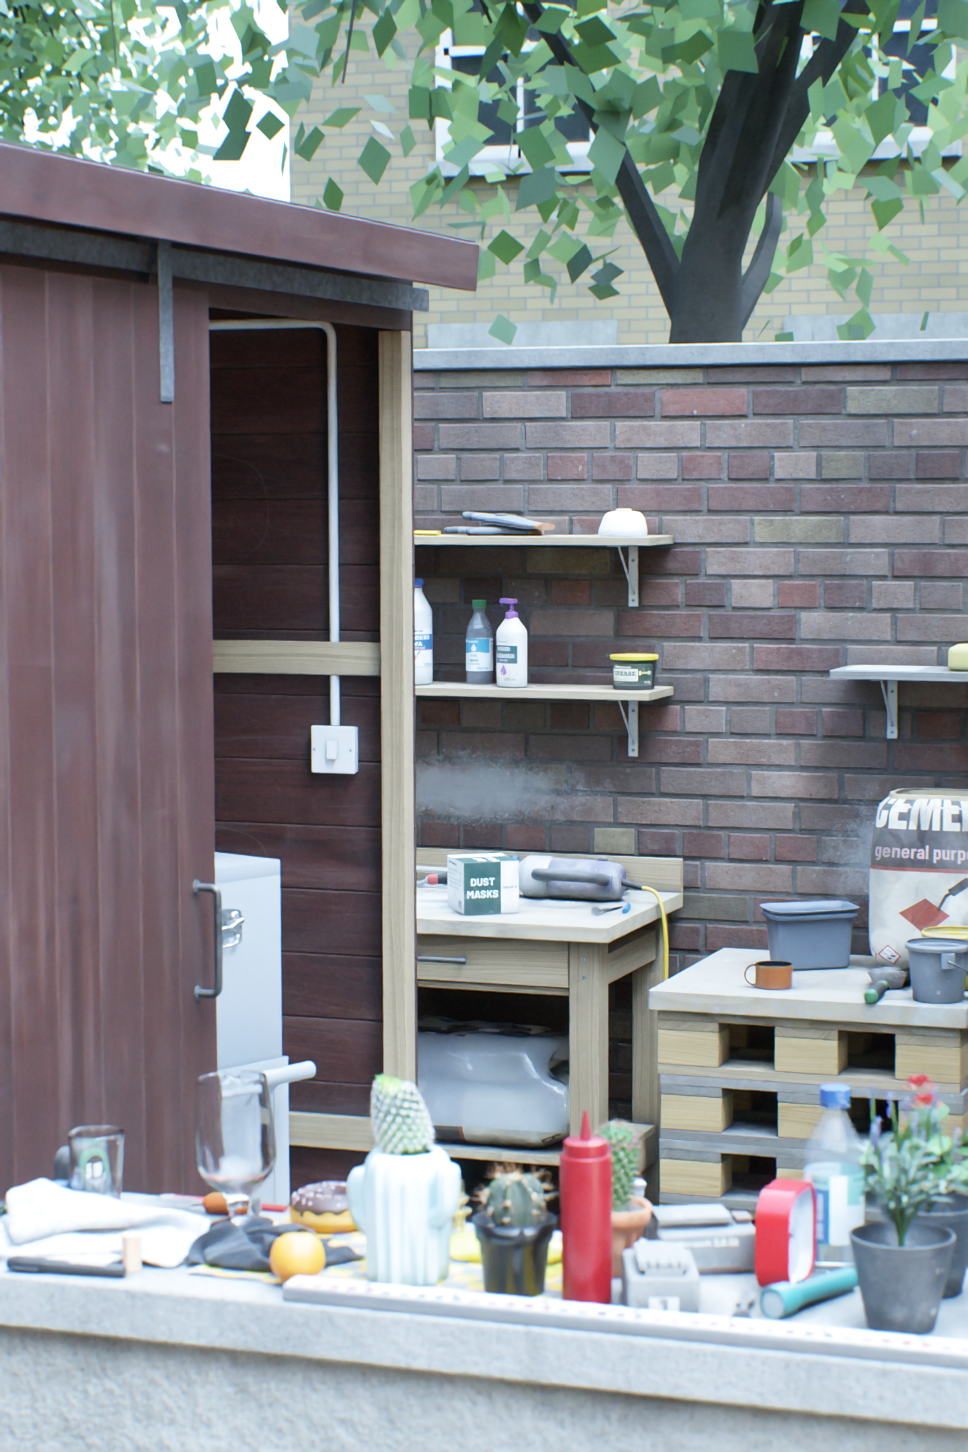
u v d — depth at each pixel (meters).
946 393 6.725
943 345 6.704
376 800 5.375
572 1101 6.558
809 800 6.918
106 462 4.078
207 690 4.402
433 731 7.224
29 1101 3.919
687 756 7.006
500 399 7.093
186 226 4.155
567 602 7.079
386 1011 5.352
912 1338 2.937
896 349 6.741
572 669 7.093
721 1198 6.420
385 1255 3.185
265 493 5.400
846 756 6.874
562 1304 3.062
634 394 6.980
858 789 6.870
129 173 3.977
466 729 7.200
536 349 7.039
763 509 6.894
